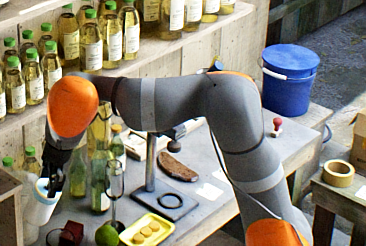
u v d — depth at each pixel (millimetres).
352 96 4681
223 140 1760
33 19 2342
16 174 2513
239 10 2745
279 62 2855
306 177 2981
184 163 2587
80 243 2240
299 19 5292
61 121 1879
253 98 1771
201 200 2404
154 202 2380
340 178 2725
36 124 2503
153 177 2406
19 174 2523
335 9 5630
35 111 2155
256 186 1837
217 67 2102
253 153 1773
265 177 1828
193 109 1857
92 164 2599
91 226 2308
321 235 2873
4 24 1887
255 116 1749
